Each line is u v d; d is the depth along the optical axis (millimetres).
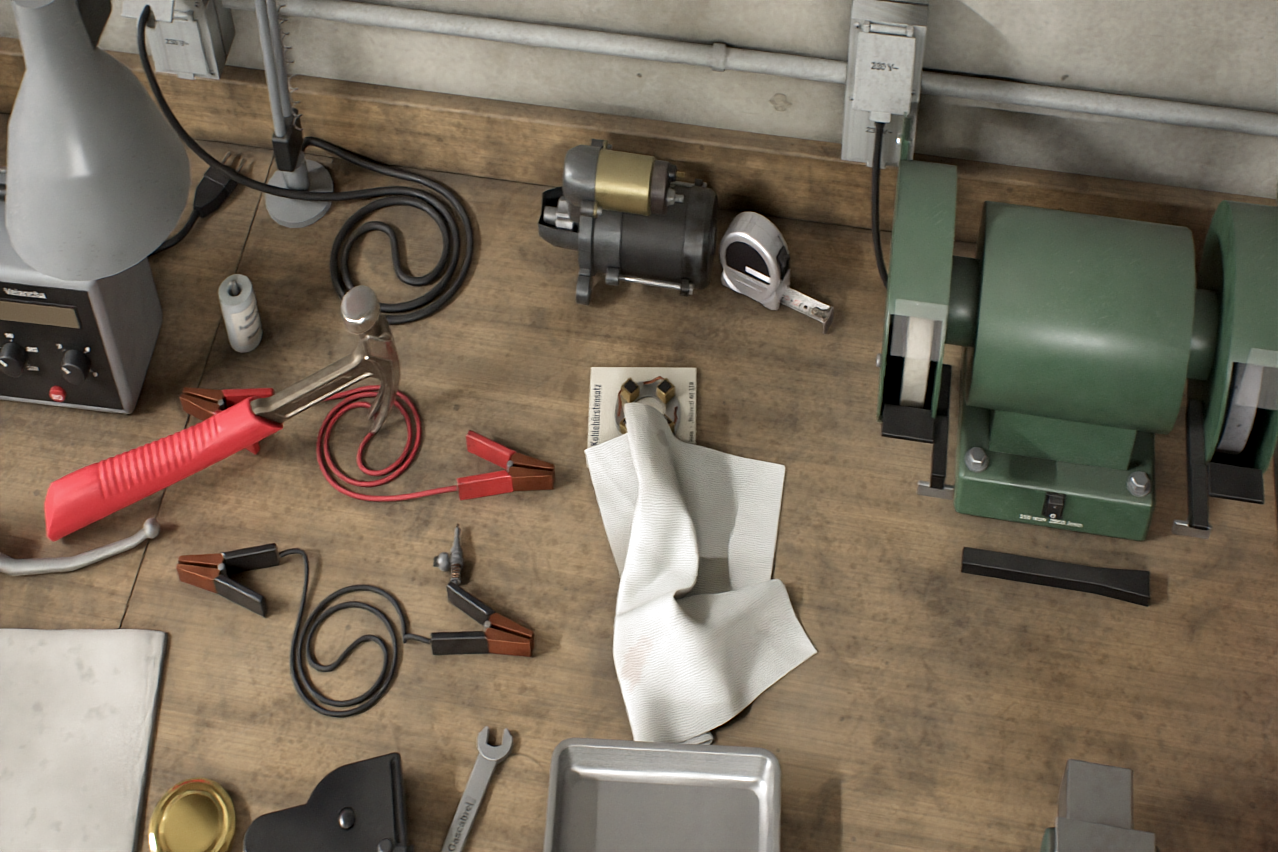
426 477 1589
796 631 1494
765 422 1608
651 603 1470
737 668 1469
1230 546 1525
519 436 1609
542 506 1569
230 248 1738
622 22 1641
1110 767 1324
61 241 1255
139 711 1471
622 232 1647
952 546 1534
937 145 1664
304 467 1599
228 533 1565
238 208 1765
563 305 1687
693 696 1450
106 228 1254
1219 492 1412
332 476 1593
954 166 1475
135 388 1625
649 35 1644
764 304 1672
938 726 1445
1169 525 1538
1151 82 1574
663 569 1516
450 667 1488
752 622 1483
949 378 1491
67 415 1638
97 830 1413
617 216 1647
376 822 1382
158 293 1711
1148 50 1553
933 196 1433
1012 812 1404
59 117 1223
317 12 1676
